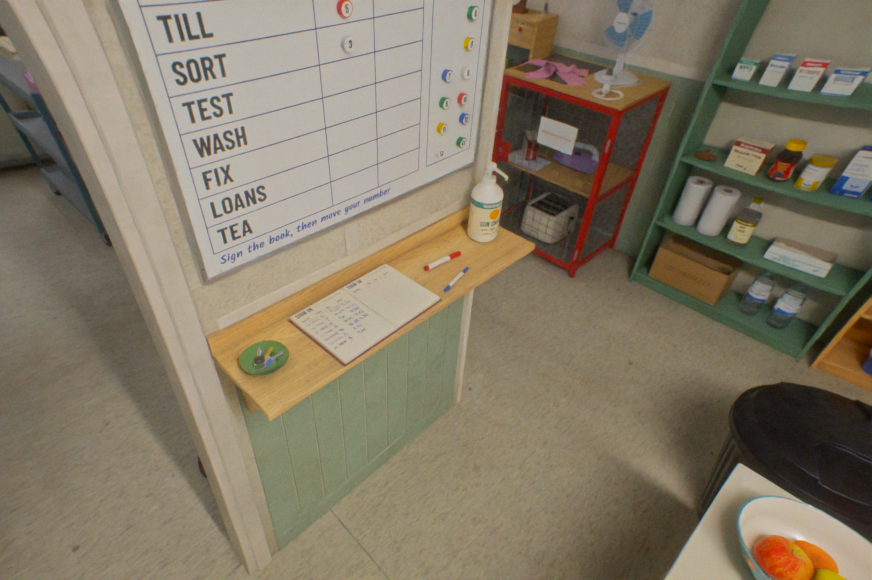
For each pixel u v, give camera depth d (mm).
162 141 905
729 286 2915
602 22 2872
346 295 1367
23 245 3200
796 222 2631
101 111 829
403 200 1444
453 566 1861
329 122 1129
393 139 1286
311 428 1657
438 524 1970
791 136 2503
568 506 2043
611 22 2680
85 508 2000
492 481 2108
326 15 1012
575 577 1853
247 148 1024
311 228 1235
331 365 1194
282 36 970
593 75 2814
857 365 2576
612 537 1963
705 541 1214
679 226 2827
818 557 1156
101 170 878
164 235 990
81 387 2414
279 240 1185
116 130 854
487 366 2573
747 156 2491
